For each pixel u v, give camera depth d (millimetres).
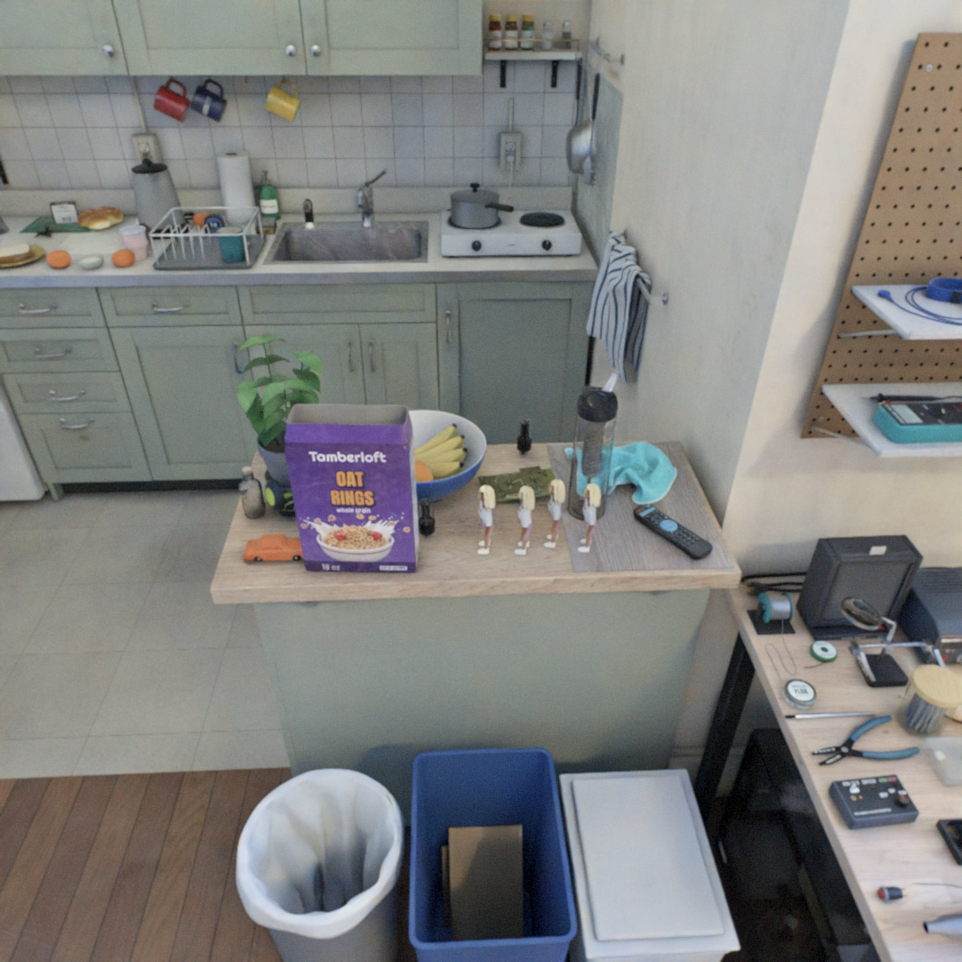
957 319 1079
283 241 2725
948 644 1299
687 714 1809
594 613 1512
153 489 3021
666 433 1836
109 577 2630
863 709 1258
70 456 2841
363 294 2536
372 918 1383
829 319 1235
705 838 1454
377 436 1163
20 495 2891
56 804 1956
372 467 1193
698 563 1344
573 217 2919
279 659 1543
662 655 1594
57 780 2011
